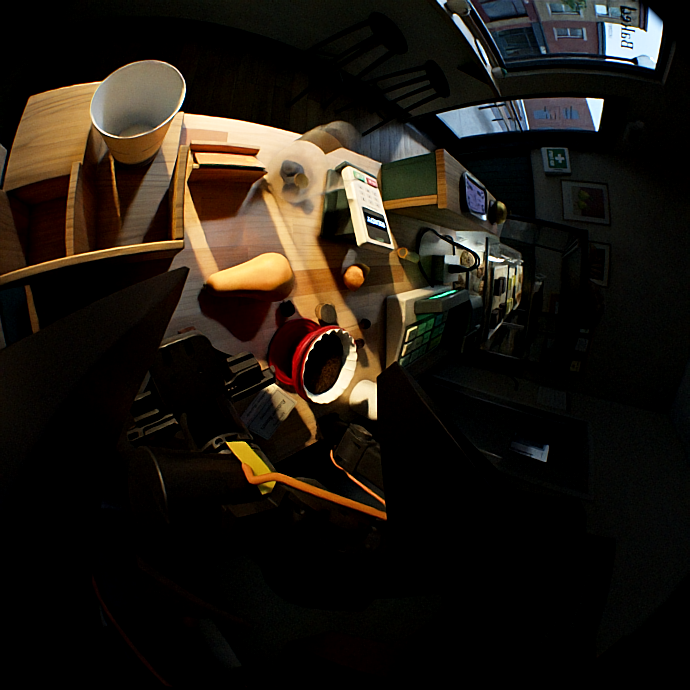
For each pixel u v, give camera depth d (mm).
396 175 458
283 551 93
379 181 484
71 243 97
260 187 311
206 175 231
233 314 322
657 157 687
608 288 1627
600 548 414
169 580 234
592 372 1853
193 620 206
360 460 364
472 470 50
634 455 873
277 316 375
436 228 697
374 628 442
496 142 2058
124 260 153
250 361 232
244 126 264
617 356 1605
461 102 1398
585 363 1910
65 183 94
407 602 565
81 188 98
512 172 2136
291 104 1081
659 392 1134
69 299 152
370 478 335
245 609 473
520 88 978
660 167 727
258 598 551
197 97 735
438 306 506
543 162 1753
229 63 753
